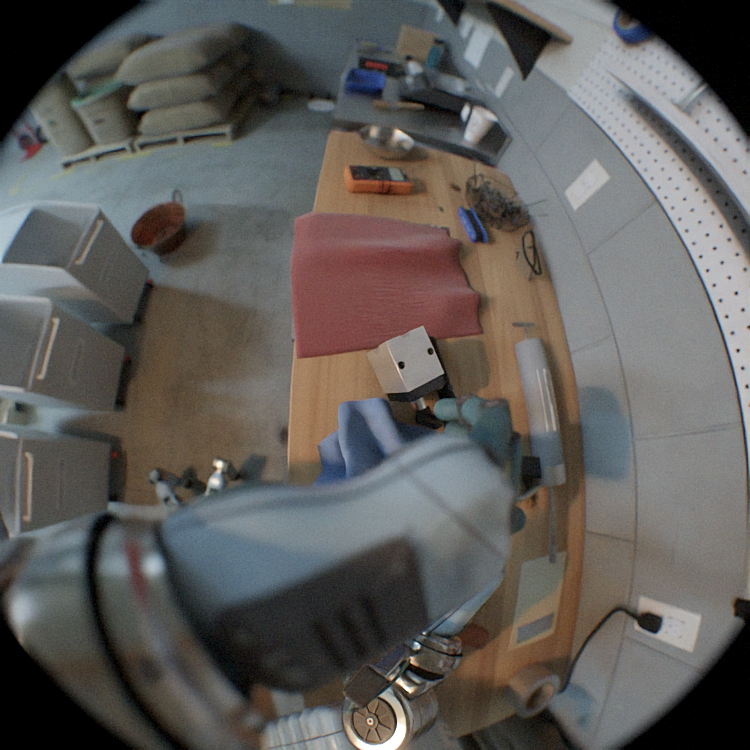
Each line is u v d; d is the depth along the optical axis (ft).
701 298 0.748
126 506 3.025
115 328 3.650
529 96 1.634
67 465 2.035
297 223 1.533
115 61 2.605
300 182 5.295
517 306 1.678
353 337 1.364
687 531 0.717
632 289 1.161
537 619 1.143
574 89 1.091
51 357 1.851
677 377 0.906
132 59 2.314
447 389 1.304
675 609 0.613
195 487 3.413
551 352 1.647
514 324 1.508
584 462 1.503
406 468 0.183
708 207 0.576
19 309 1.646
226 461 2.949
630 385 1.204
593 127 1.131
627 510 1.106
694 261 0.718
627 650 0.755
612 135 0.968
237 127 5.332
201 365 3.892
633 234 1.089
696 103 0.403
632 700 0.540
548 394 1.325
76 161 4.224
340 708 0.429
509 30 1.150
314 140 5.870
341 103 2.054
